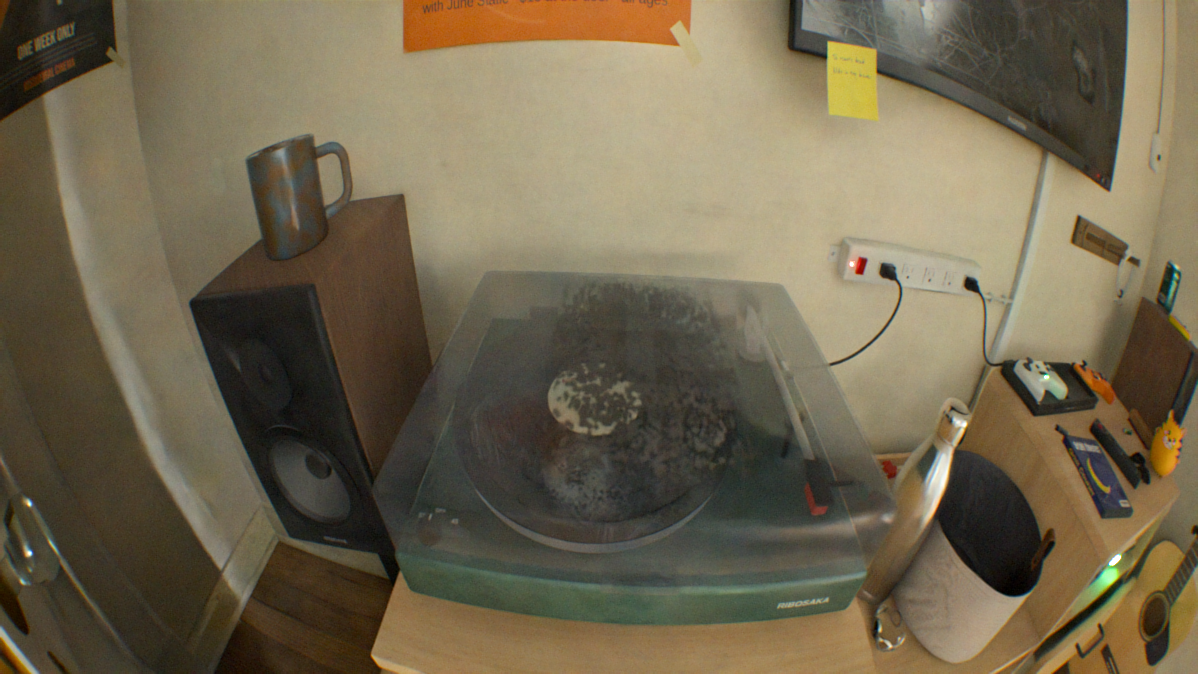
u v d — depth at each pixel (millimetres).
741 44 489
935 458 389
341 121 578
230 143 595
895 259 555
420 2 489
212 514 881
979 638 343
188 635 698
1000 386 551
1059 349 594
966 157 486
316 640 912
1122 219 402
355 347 392
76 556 375
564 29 505
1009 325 578
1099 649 344
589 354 405
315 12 497
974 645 351
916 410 715
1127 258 394
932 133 486
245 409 368
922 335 640
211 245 699
